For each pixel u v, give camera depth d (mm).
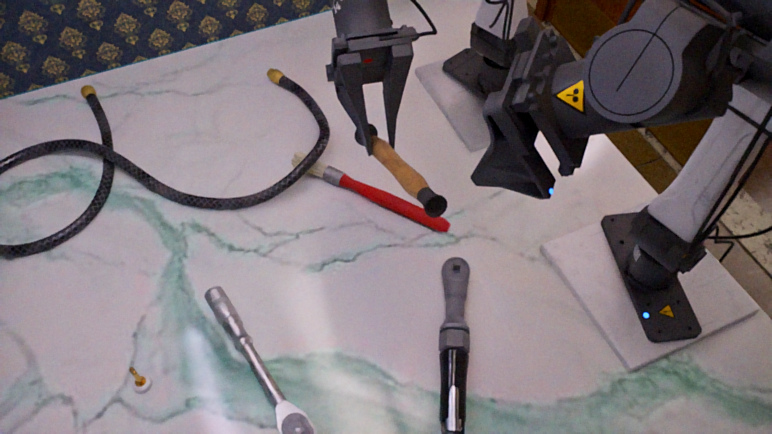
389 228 974
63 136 1081
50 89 1146
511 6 909
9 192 1012
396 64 623
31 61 1101
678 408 815
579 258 927
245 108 1121
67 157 1054
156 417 806
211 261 939
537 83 476
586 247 938
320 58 1198
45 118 1105
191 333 872
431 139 1080
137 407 813
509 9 943
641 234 803
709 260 926
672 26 361
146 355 854
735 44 387
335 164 1048
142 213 989
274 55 1202
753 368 847
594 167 1045
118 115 1110
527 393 825
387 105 679
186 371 841
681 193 738
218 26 1200
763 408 816
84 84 1154
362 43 611
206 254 946
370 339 868
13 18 1036
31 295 906
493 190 1017
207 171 1038
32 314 889
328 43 1222
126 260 940
